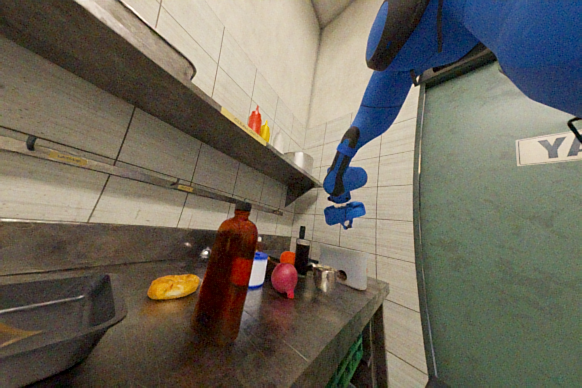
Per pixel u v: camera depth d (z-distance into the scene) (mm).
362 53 1307
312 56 1549
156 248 616
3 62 458
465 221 832
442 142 958
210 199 773
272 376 212
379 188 973
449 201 877
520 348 701
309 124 1467
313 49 1561
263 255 506
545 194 746
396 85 426
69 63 485
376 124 479
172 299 357
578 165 730
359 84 1251
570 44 108
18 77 467
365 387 689
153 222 622
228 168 848
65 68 505
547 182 751
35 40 445
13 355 176
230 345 248
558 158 755
